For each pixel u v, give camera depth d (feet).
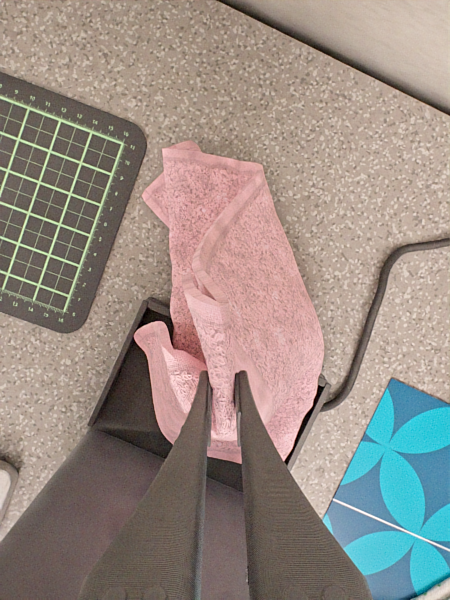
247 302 0.741
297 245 1.125
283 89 1.098
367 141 1.112
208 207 1.049
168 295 1.124
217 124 1.099
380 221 1.127
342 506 1.168
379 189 1.121
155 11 1.077
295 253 1.126
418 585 1.189
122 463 0.961
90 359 1.130
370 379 1.154
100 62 1.082
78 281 1.107
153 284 1.122
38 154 1.083
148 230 1.112
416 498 1.172
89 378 1.133
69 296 1.109
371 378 1.154
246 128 1.102
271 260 0.891
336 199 1.120
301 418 1.044
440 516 1.178
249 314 0.722
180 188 1.040
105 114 1.081
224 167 1.046
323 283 1.133
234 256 0.799
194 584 0.266
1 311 1.107
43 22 1.072
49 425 1.139
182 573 0.265
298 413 1.023
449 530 1.181
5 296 1.104
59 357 1.128
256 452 0.370
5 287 1.103
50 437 1.141
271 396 0.674
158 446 1.103
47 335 1.123
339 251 1.129
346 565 0.268
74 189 1.091
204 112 1.096
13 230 1.094
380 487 1.168
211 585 0.712
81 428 1.141
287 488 0.330
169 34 1.082
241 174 1.048
